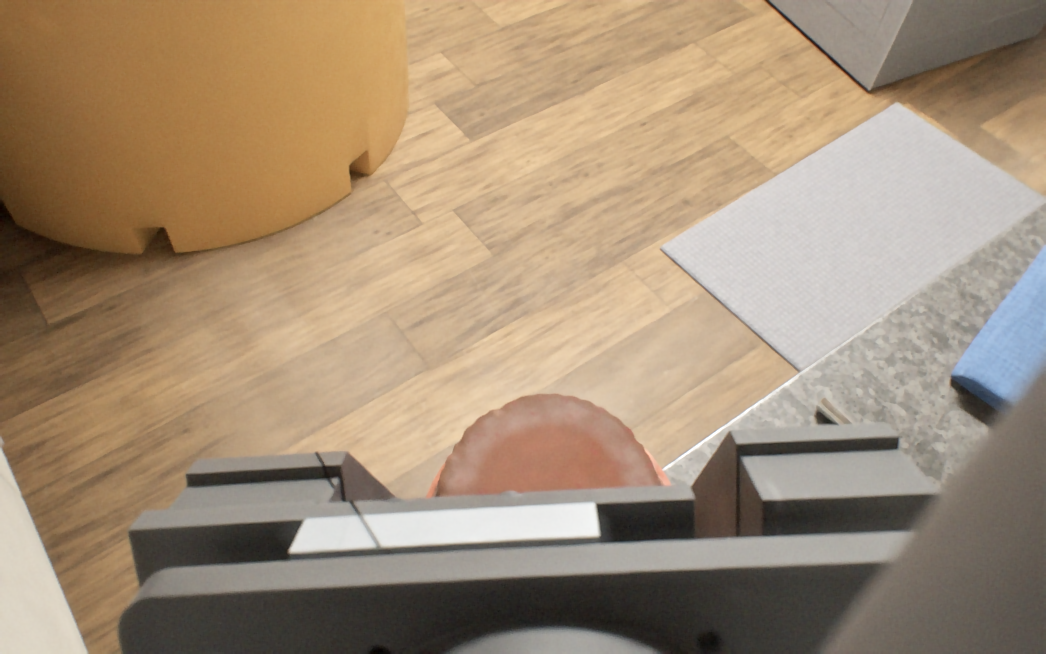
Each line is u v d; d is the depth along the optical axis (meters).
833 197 1.840
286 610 0.102
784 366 1.566
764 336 1.597
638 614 0.101
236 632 0.103
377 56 1.631
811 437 0.133
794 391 0.443
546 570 0.101
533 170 1.841
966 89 2.106
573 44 2.123
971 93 2.097
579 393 1.502
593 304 1.626
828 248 1.749
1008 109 2.067
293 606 0.102
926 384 0.451
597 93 2.013
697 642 0.103
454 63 2.047
